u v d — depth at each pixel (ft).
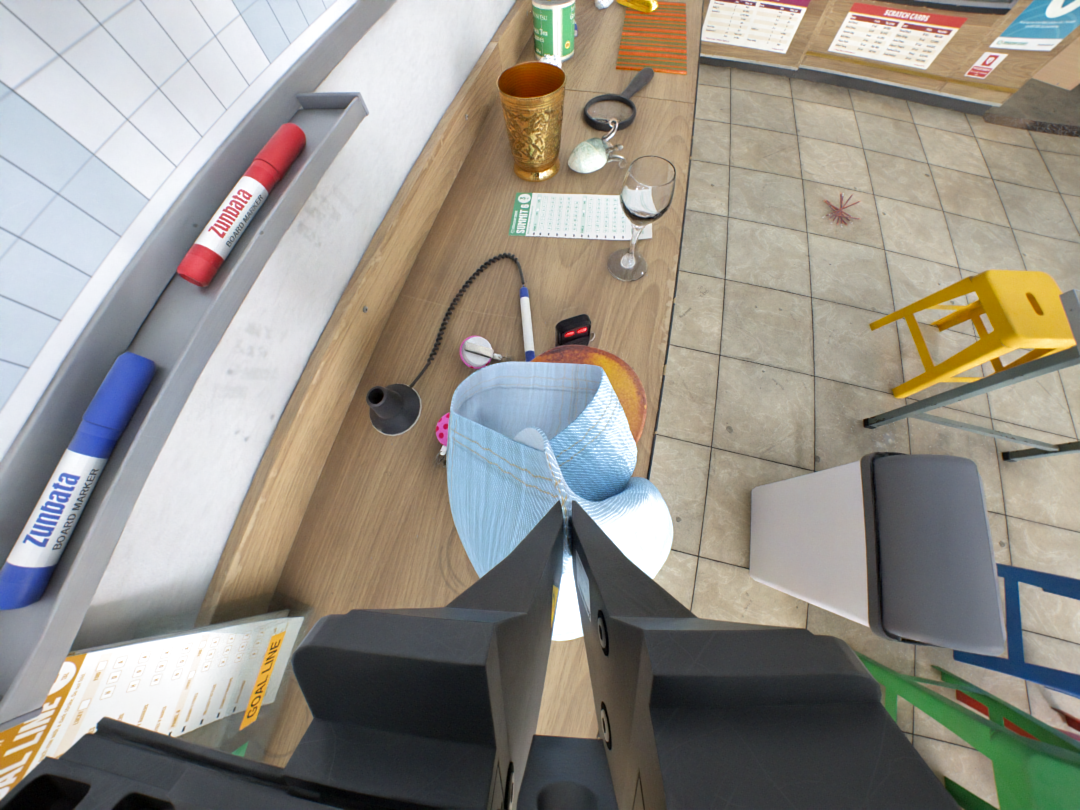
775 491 3.474
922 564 1.855
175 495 0.765
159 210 0.577
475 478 0.626
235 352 0.854
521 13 1.885
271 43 0.678
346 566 1.090
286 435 1.018
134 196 0.533
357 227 1.185
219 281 0.610
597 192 1.557
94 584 0.441
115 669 0.597
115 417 0.487
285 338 1.002
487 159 1.696
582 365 0.750
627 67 1.884
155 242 0.577
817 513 2.793
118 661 0.602
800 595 2.796
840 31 5.661
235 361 0.860
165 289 0.620
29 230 0.417
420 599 1.041
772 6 5.682
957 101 5.973
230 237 0.610
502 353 1.309
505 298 1.393
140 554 0.701
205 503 0.847
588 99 1.814
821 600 2.537
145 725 0.648
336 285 1.156
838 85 6.529
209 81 0.590
